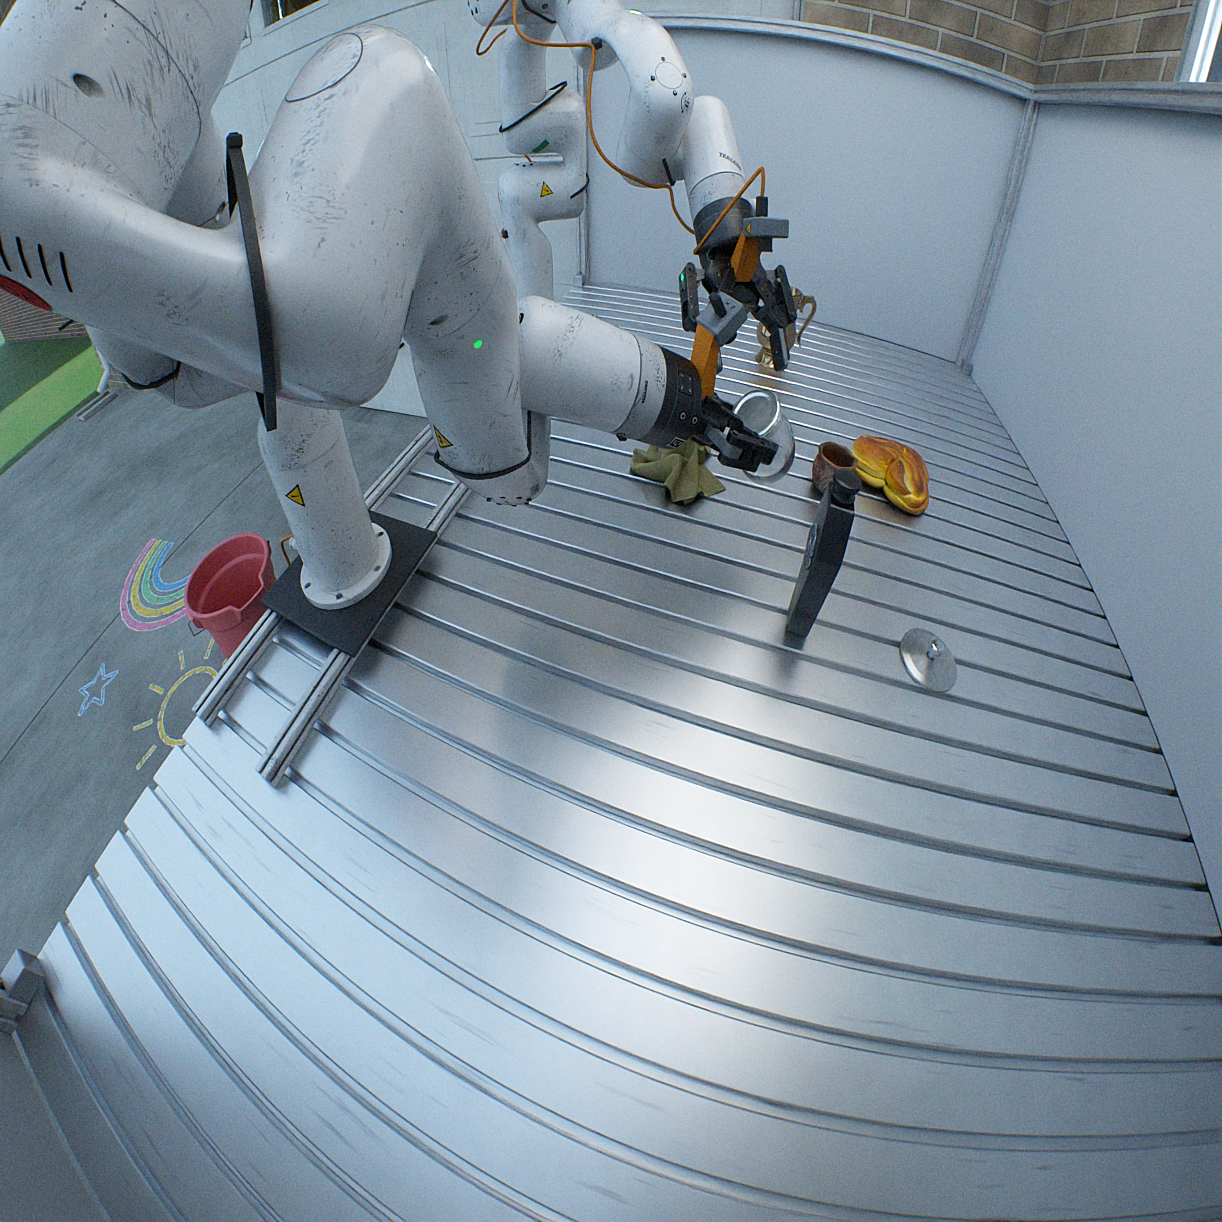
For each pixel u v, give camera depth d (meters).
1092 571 0.521
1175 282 0.356
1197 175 0.294
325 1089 0.234
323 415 0.420
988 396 0.919
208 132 0.182
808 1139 0.212
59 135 0.078
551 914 0.331
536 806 0.391
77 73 0.077
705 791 0.395
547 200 0.779
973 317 0.969
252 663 0.479
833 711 0.446
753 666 0.481
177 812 0.368
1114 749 0.351
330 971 0.299
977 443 0.788
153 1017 0.236
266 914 0.321
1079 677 0.422
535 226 0.813
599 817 0.384
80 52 0.076
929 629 0.497
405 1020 0.274
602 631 0.519
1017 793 0.349
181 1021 0.241
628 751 0.429
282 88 1.628
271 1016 0.265
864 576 0.560
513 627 0.524
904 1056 0.234
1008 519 0.630
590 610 0.539
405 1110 0.233
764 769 0.405
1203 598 0.305
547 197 0.776
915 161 0.871
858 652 0.484
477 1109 0.238
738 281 0.477
